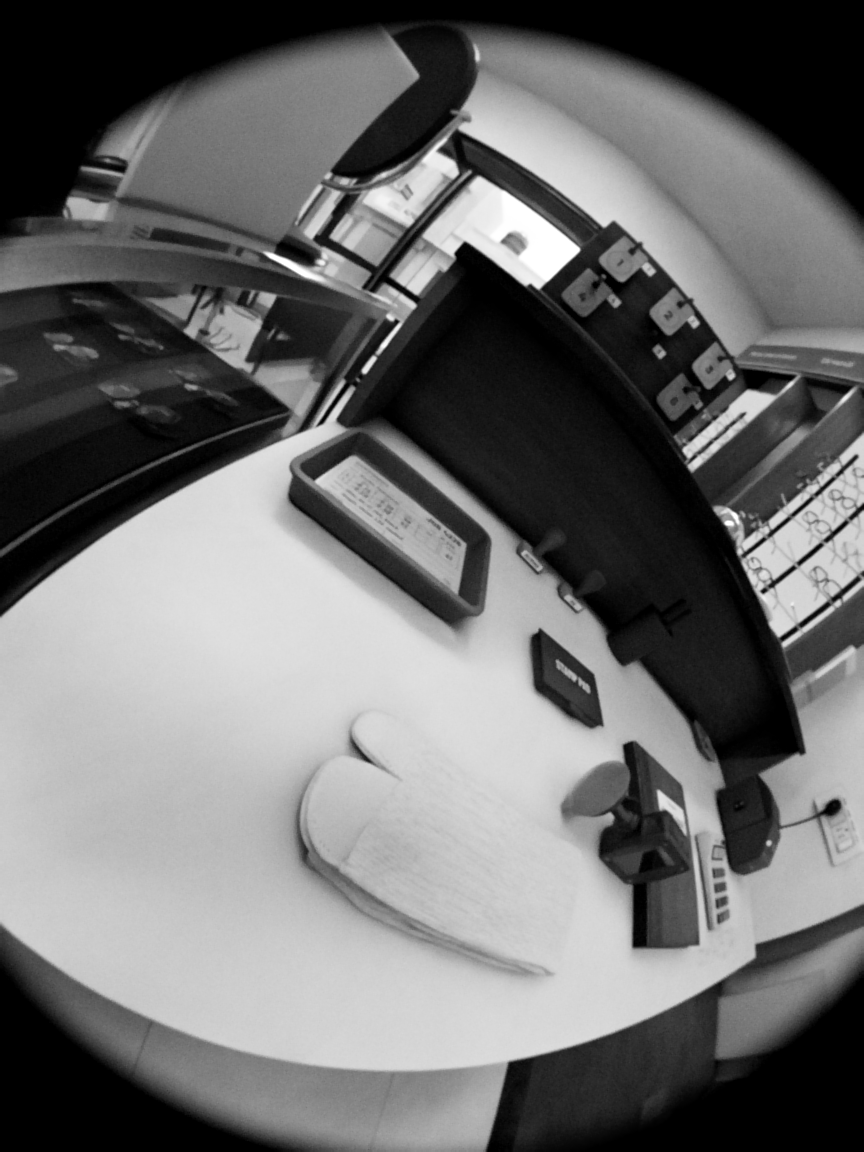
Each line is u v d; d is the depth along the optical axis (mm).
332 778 140
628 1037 642
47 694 84
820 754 521
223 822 109
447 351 400
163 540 159
